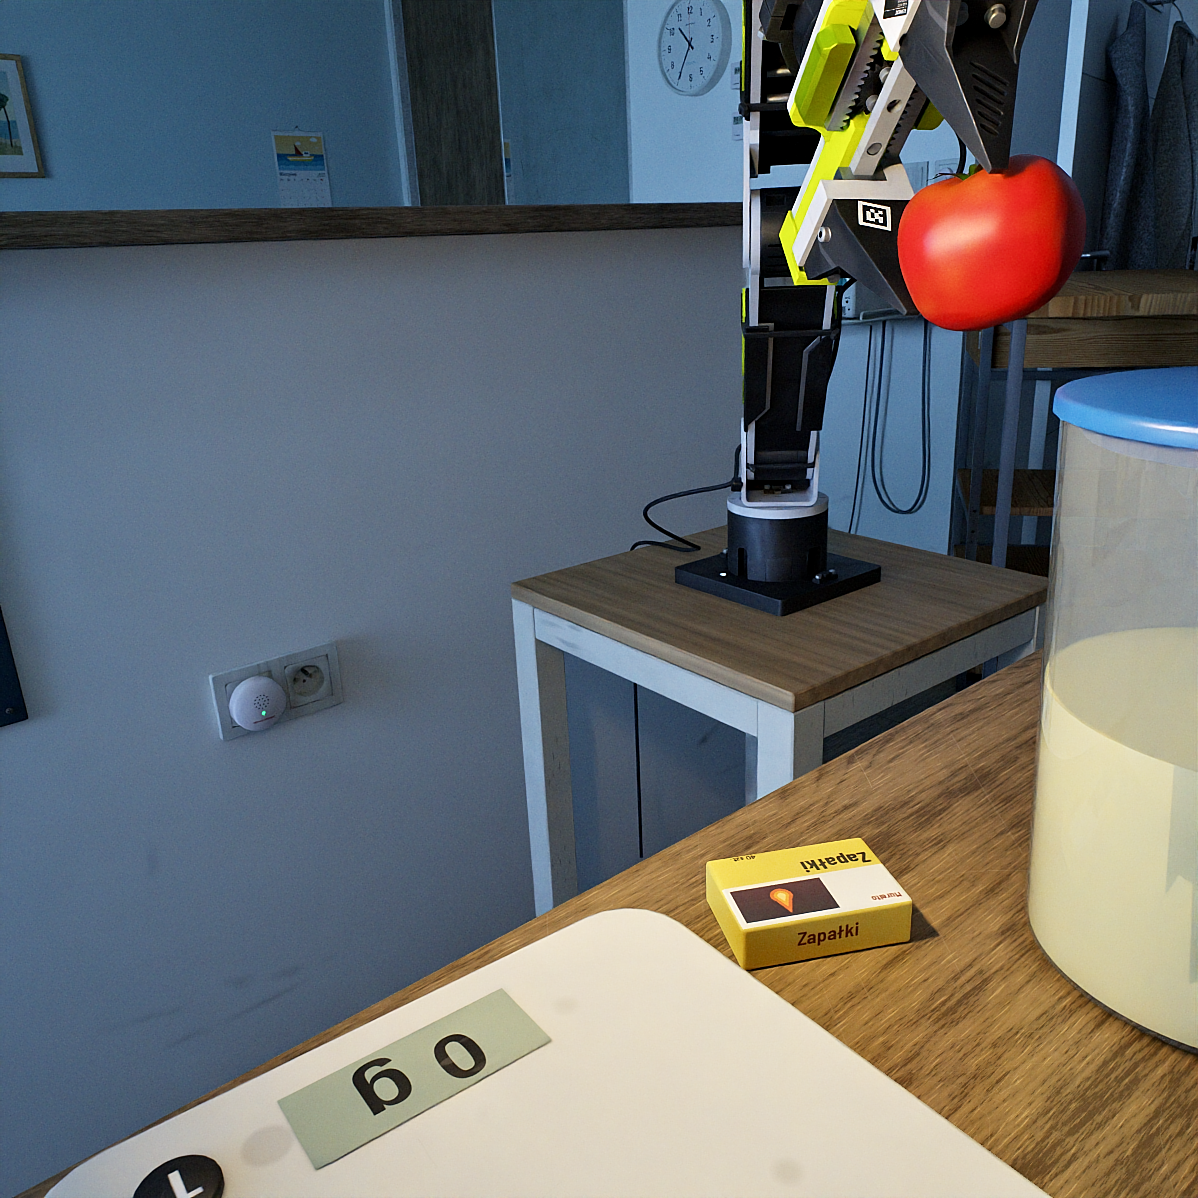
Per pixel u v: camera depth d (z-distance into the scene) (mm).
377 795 1350
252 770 1225
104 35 3971
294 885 1299
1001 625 919
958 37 346
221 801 1209
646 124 3616
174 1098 1257
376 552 1268
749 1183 211
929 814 375
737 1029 252
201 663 1155
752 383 809
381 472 1247
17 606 1020
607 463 1479
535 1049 248
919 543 3180
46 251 968
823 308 734
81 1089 1177
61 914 1117
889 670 828
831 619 893
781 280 1608
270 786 1246
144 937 1185
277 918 1294
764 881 314
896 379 3100
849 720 806
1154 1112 245
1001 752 416
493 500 1364
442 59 4487
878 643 836
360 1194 212
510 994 267
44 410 996
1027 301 356
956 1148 217
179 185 4263
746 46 588
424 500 1295
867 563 991
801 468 909
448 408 1288
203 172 4312
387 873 1389
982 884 333
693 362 1544
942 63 343
